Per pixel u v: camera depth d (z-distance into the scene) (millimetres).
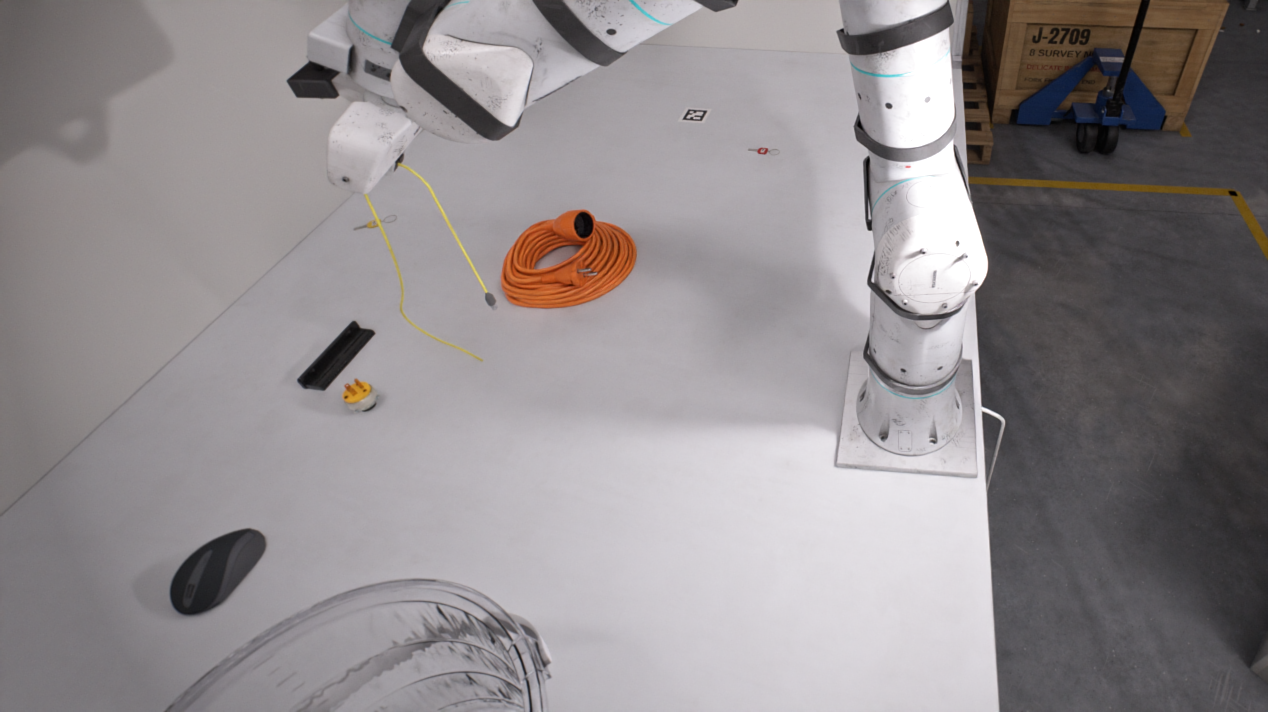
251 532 834
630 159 1492
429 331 1107
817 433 970
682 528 862
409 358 1064
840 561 833
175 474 910
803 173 1459
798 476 919
